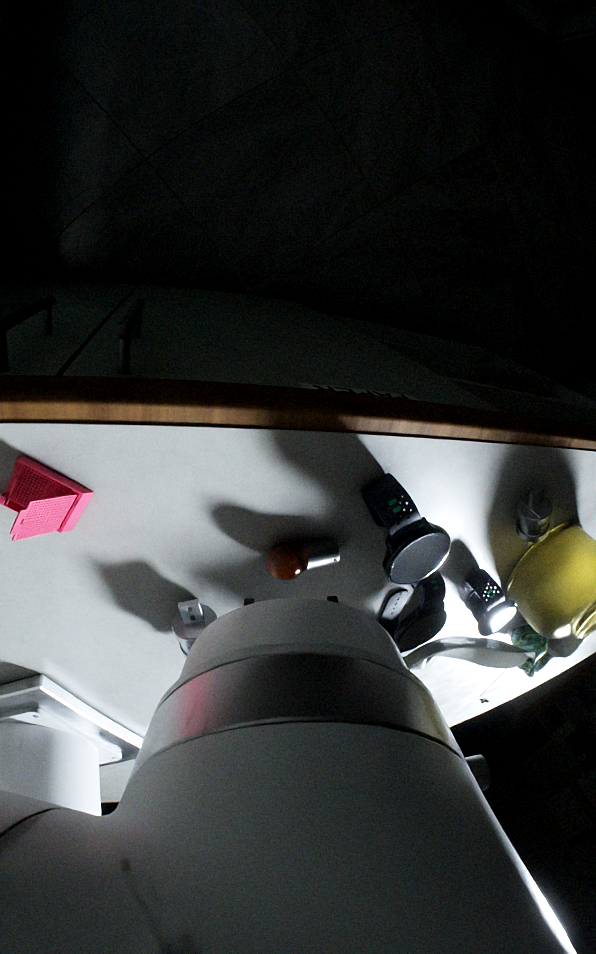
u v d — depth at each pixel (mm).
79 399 155
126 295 619
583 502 337
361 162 877
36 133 602
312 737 52
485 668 499
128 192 765
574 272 1256
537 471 280
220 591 239
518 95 824
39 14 406
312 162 848
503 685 600
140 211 800
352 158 865
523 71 772
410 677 79
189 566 220
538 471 280
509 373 897
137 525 195
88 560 197
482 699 603
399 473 232
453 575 316
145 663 257
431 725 63
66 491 171
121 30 515
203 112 707
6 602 193
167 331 393
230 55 634
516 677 605
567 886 1936
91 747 270
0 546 174
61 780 215
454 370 842
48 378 167
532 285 1235
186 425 177
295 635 103
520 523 288
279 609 119
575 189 1058
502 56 736
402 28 658
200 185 809
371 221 977
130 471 178
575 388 1598
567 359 1484
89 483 174
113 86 602
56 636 219
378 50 694
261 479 204
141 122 678
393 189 939
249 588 245
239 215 878
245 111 732
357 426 206
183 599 233
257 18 584
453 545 291
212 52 618
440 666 426
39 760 216
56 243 769
